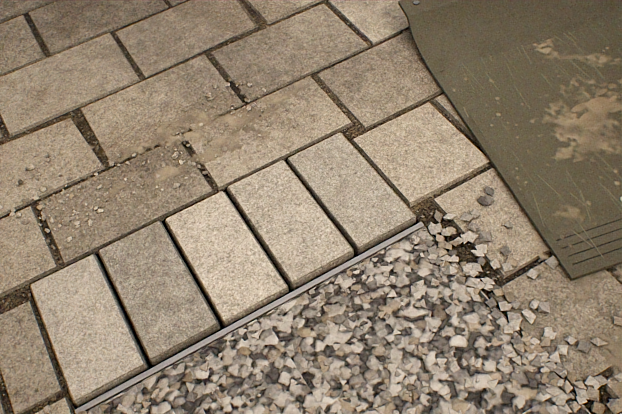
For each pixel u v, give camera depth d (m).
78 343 0.864
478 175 0.973
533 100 1.038
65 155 1.081
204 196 1.002
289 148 1.037
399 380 0.790
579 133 0.989
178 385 0.818
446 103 1.063
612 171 0.943
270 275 0.898
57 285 0.921
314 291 0.883
